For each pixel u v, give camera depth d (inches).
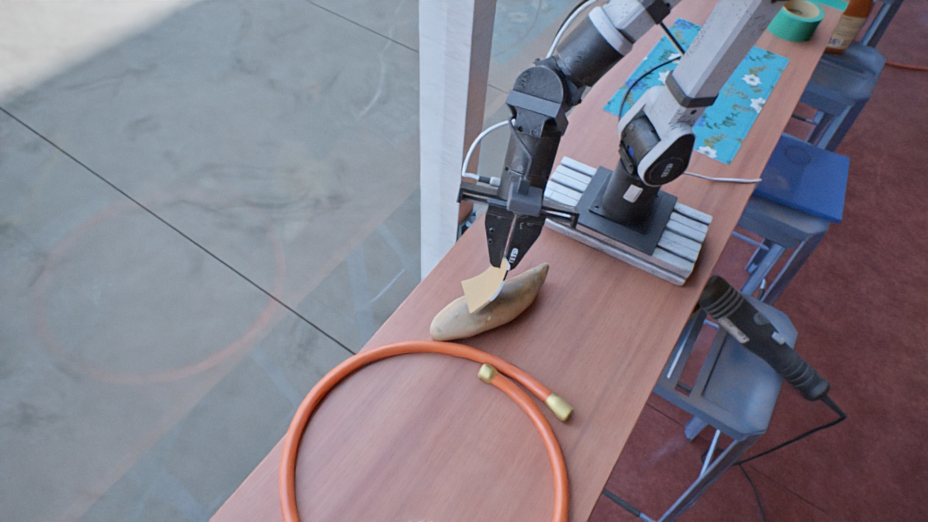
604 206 32.15
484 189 26.60
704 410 40.21
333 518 23.77
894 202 95.19
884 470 68.17
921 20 130.48
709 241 33.75
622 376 28.24
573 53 22.43
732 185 36.66
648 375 28.34
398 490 24.54
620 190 30.29
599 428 26.60
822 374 75.42
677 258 30.86
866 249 88.76
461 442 25.91
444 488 24.68
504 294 28.40
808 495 66.00
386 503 24.21
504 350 28.81
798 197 52.38
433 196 34.64
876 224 92.02
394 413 26.58
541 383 27.82
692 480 66.39
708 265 32.67
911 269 86.77
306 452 25.33
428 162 32.58
